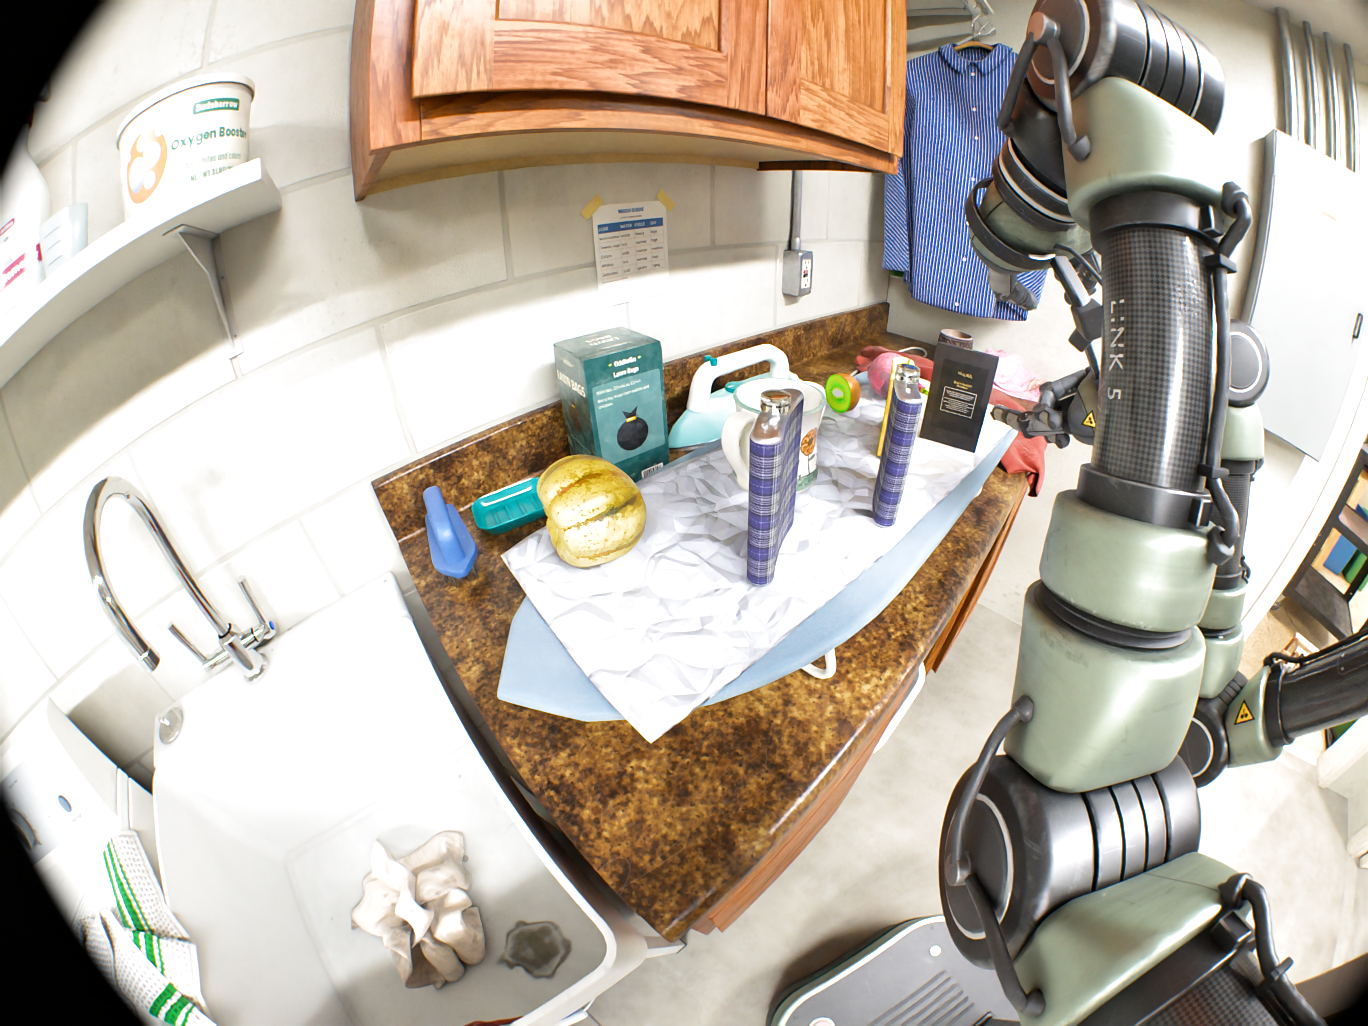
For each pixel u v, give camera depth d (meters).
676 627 0.338
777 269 0.989
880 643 0.458
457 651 0.425
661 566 0.393
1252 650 1.207
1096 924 0.068
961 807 0.142
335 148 0.301
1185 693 0.101
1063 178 0.148
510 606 0.486
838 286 1.195
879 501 0.427
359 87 0.215
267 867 0.285
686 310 0.846
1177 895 0.058
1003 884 0.109
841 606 0.359
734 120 0.390
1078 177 0.115
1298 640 0.944
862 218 1.152
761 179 0.832
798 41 0.365
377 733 0.499
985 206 0.218
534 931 0.403
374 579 0.554
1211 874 0.058
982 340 1.273
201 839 0.185
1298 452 0.631
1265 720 0.175
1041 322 1.117
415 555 0.543
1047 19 0.089
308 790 0.400
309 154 0.279
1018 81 0.123
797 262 0.964
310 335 0.383
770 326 1.052
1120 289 0.119
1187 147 0.075
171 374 0.237
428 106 0.197
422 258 0.461
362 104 0.213
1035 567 1.430
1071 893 0.088
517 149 0.422
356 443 0.483
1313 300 0.435
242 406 0.335
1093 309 0.197
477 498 0.645
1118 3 0.062
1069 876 0.092
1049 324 1.102
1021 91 0.134
